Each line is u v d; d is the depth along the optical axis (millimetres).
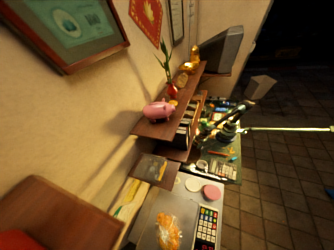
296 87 2484
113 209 447
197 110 897
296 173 1357
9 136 166
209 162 942
